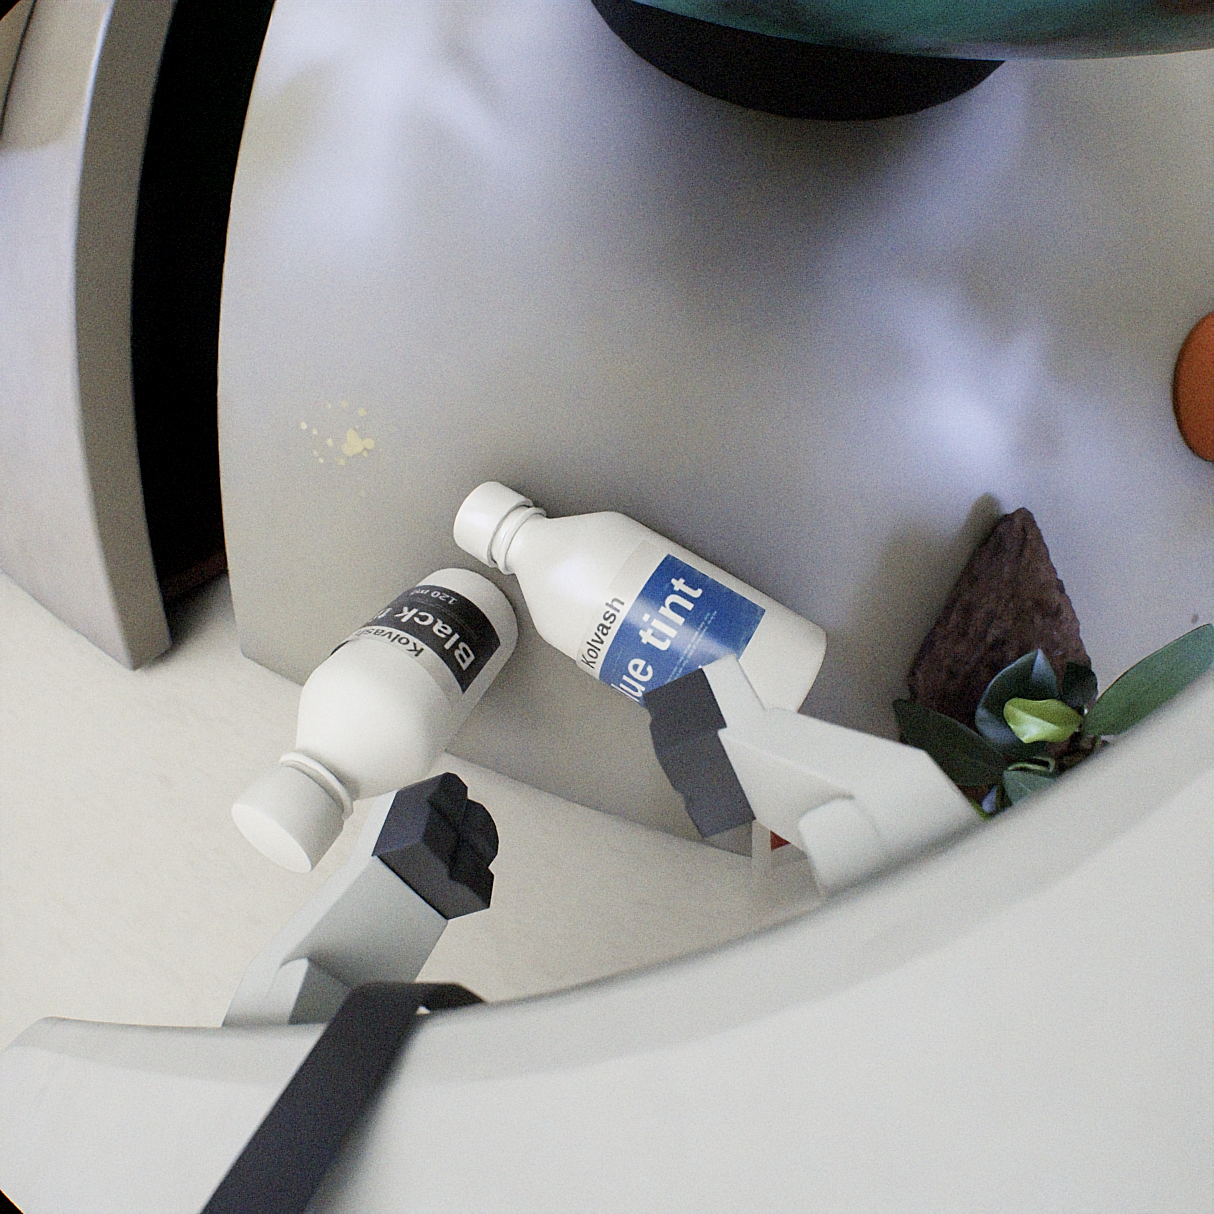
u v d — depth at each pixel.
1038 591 0.129
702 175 0.126
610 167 0.128
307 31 0.109
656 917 0.227
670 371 0.156
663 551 0.147
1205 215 0.086
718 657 0.135
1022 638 0.131
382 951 0.060
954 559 0.165
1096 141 0.089
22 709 0.179
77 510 0.176
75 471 0.165
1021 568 0.136
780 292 0.138
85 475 0.166
